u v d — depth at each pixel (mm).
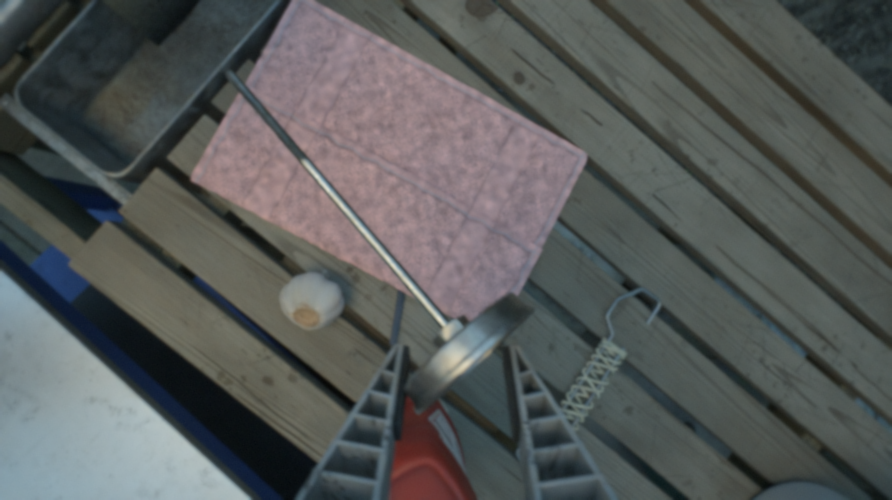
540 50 434
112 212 957
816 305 453
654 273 441
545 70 435
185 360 868
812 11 1310
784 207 451
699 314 444
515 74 432
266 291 414
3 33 377
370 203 412
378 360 420
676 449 441
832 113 456
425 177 418
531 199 427
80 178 1161
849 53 1317
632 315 438
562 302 434
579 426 434
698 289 444
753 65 450
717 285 445
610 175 440
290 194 408
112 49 452
